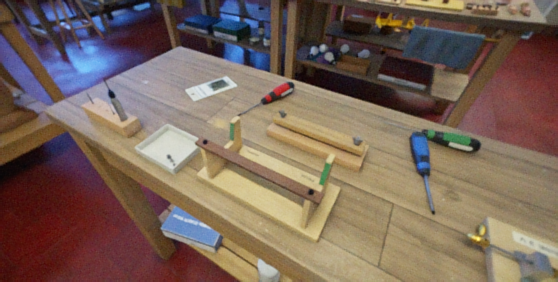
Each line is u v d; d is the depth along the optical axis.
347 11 3.796
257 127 0.529
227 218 0.373
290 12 1.551
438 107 1.869
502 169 0.451
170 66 0.728
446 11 1.154
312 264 0.325
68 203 1.285
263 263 0.754
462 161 0.464
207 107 0.580
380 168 0.448
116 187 0.718
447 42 1.153
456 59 1.165
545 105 1.982
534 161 0.467
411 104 1.980
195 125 0.531
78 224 1.201
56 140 1.628
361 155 0.447
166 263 1.072
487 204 0.397
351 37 2.121
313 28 2.009
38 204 1.282
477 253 0.340
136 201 0.804
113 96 0.457
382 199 0.400
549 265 0.289
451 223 0.371
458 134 0.479
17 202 1.291
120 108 0.476
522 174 0.443
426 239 0.352
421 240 0.351
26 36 2.878
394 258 0.332
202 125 0.532
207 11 2.480
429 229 0.364
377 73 1.654
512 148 0.491
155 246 0.985
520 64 2.502
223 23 2.075
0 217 1.232
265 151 0.477
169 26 2.190
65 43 2.770
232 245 0.935
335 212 0.382
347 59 1.754
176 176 0.430
